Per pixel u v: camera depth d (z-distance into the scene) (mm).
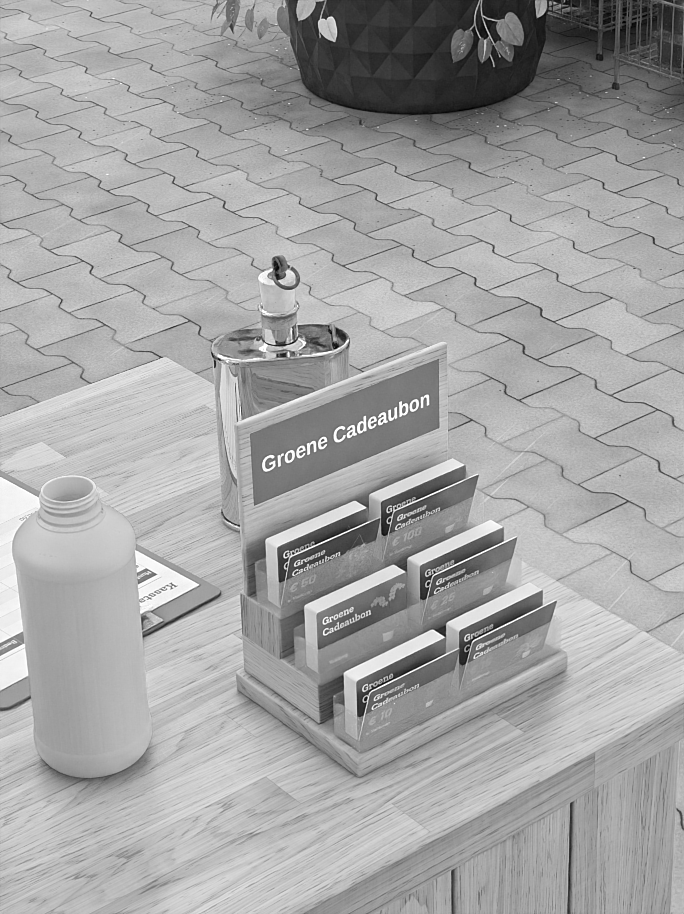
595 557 3583
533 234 4753
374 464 1667
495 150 5199
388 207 4911
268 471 1598
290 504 1625
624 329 4327
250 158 5201
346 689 1579
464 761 1597
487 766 1591
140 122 5439
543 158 5144
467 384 4139
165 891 1480
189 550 1867
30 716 1662
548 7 5597
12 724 1654
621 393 4088
